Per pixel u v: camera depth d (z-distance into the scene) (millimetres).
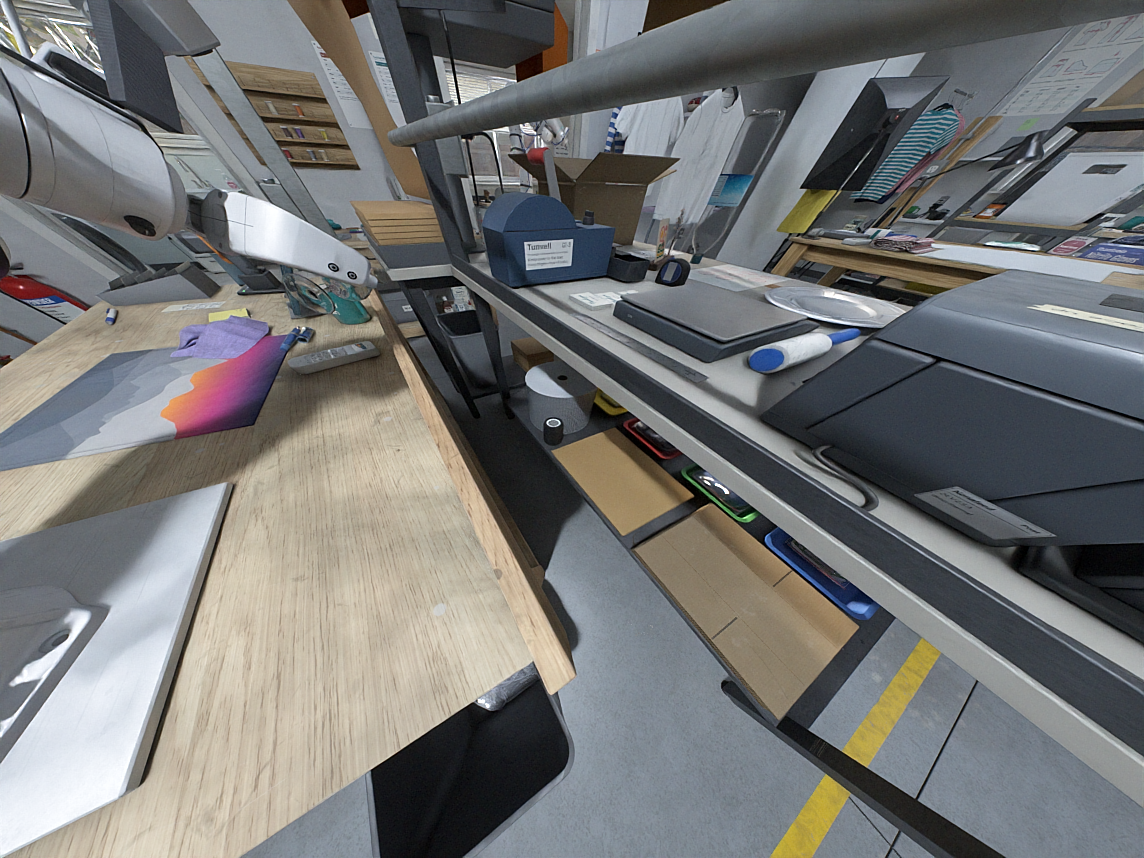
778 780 590
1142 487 132
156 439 353
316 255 216
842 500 179
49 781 155
